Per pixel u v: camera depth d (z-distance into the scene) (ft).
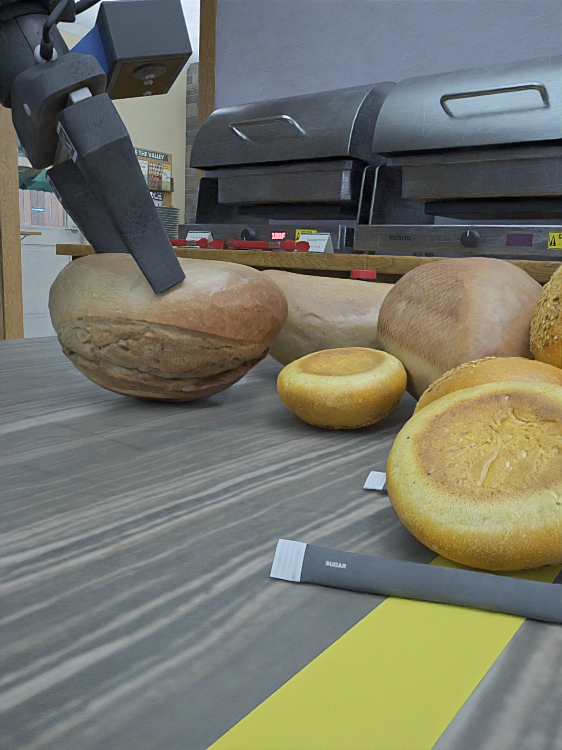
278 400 1.381
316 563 0.610
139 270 1.176
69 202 1.355
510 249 4.425
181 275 1.155
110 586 0.590
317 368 1.164
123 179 1.057
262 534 0.714
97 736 0.408
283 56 7.779
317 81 7.513
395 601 0.584
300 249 5.223
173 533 0.707
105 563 0.633
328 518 0.765
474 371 0.811
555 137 4.260
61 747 0.398
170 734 0.412
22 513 0.742
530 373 0.779
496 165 4.755
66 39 16.414
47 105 0.999
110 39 1.128
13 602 0.557
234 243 5.474
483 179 4.832
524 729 0.430
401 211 5.752
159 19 1.157
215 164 6.241
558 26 5.814
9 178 12.490
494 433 0.683
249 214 6.547
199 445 1.034
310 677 0.473
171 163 19.629
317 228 5.431
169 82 1.304
